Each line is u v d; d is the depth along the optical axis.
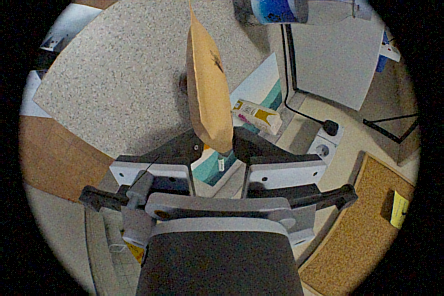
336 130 0.291
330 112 0.395
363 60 0.182
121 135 0.165
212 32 0.180
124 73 0.134
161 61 0.158
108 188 0.970
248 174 0.059
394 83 0.266
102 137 0.146
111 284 0.433
